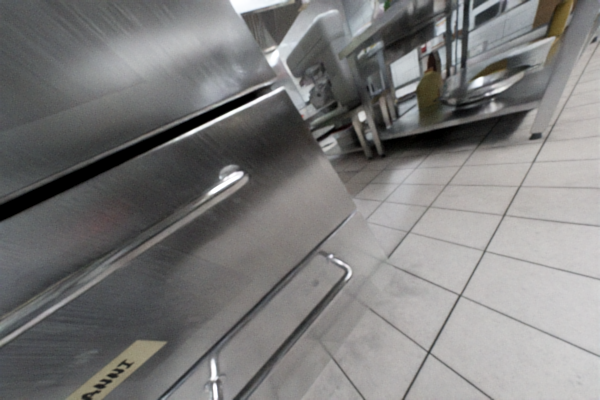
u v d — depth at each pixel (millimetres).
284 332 208
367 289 320
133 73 79
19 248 75
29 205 128
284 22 2362
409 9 645
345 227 217
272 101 119
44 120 69
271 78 115
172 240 109
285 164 140
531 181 556
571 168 528
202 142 103
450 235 537
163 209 101
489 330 341
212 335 148
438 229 574
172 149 95
